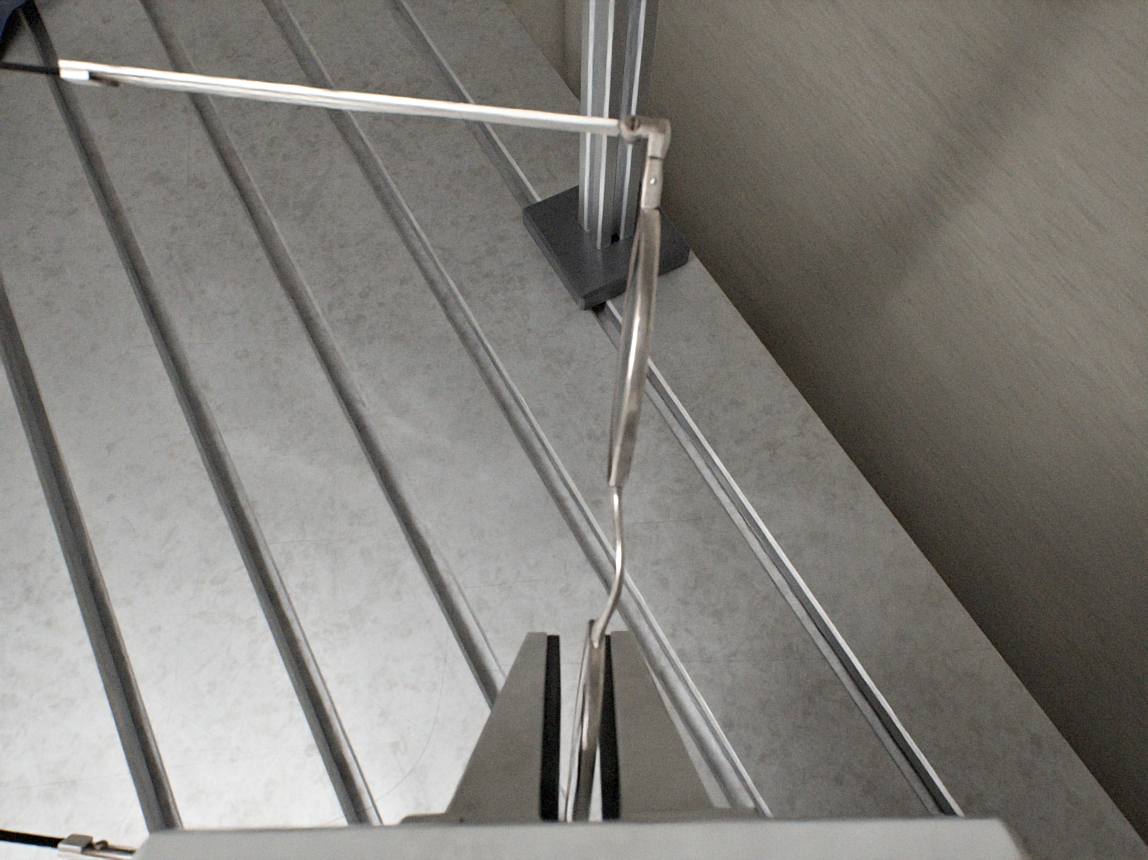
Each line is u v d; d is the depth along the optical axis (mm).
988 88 631
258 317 363
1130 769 836
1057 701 896
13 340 369
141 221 384
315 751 287
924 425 894
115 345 355
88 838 123
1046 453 745
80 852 121
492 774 96
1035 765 291
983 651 308
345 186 396
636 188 344
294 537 320
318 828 64
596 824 64
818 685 301
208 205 389
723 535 325
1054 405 711
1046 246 646
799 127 865
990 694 301
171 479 329
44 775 282
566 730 292
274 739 288
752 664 304
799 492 334
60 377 348
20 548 316
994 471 822
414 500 329
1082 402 682
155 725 289
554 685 112
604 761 100
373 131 412
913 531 1010
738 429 345
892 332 873
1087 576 767
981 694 301
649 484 333
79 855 121
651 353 360
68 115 421
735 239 1096
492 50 439
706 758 290
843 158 822
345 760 297
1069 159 595
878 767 289
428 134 412
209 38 437
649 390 366
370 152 410
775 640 308
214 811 278
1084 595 783
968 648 308
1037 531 803
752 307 1137
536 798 93
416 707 294
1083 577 773
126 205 388
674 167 1167
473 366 355
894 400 924
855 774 288
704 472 349
